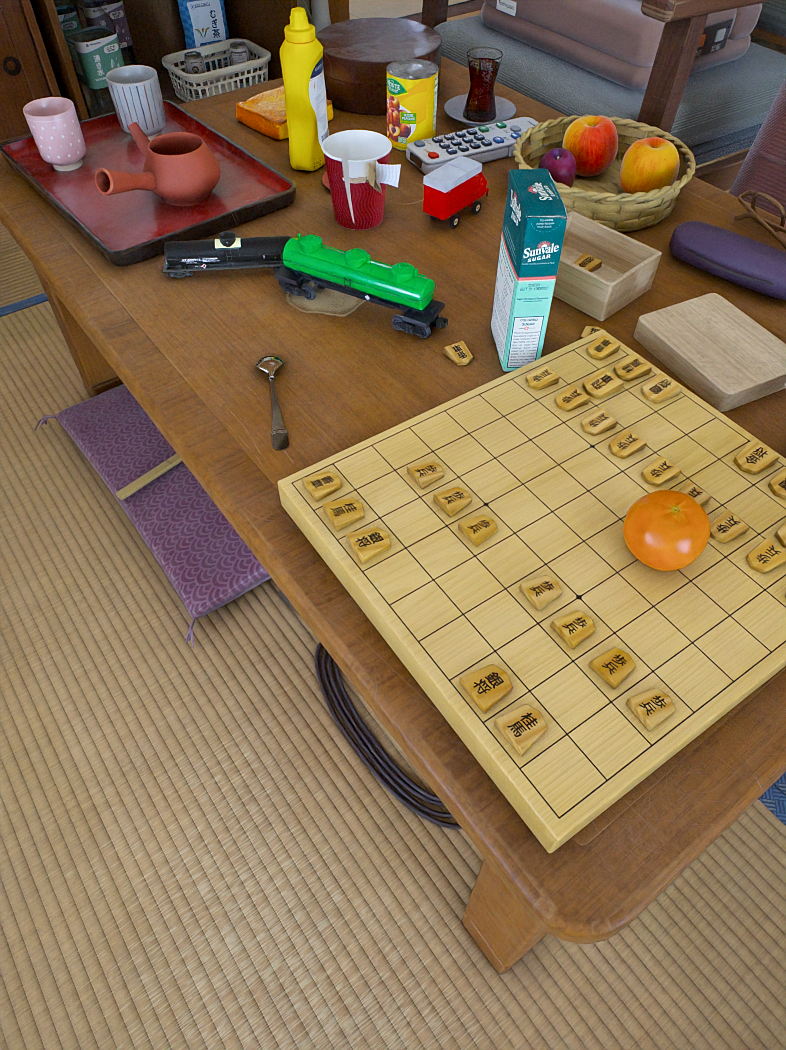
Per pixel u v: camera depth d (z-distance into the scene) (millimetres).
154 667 1046
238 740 977
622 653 521
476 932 794
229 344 804
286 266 835
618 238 866
